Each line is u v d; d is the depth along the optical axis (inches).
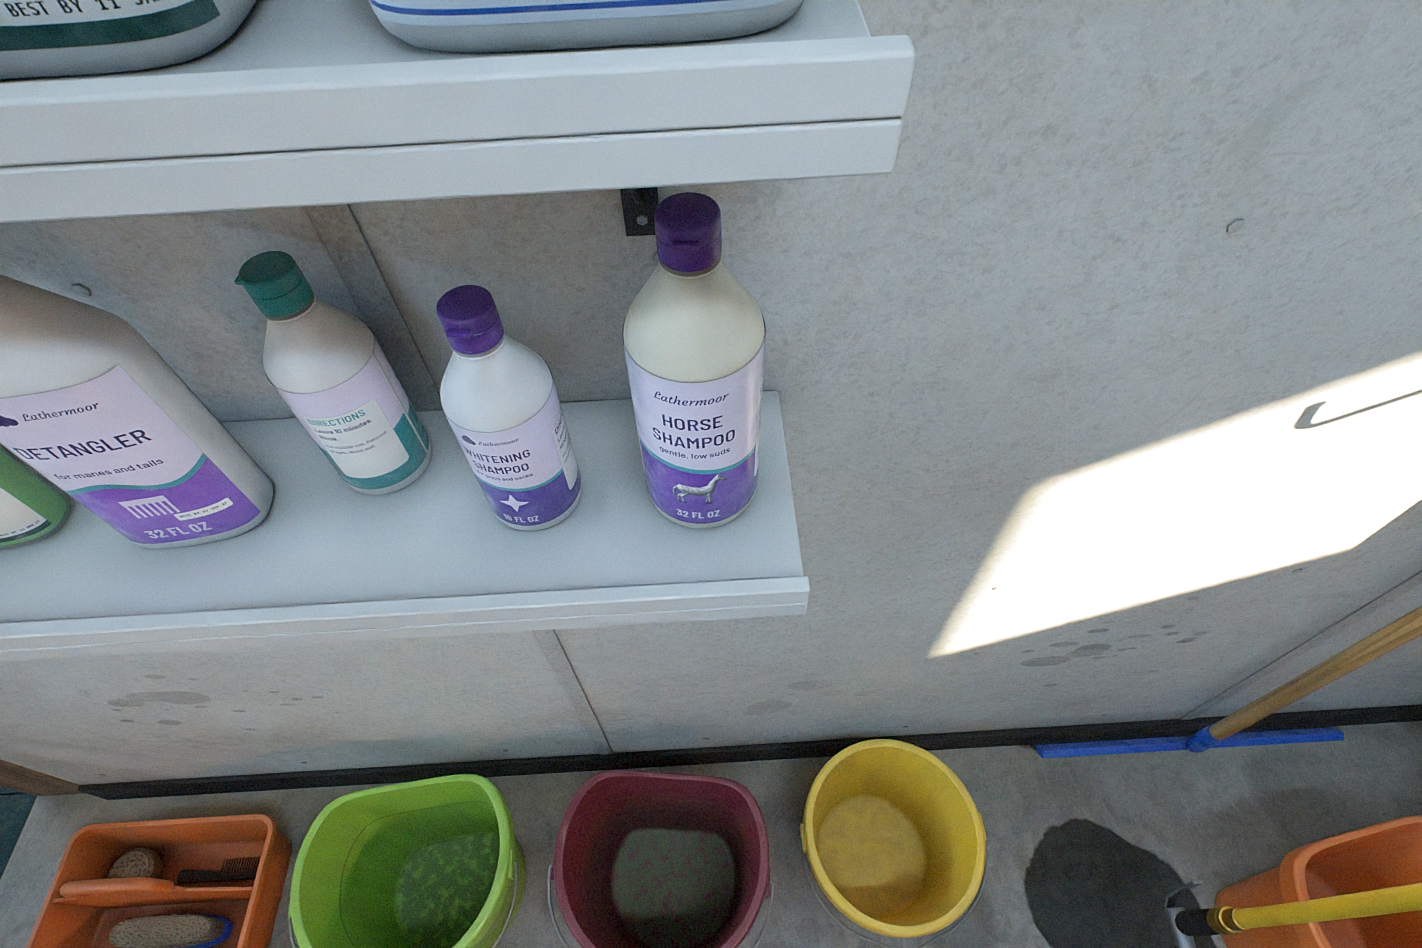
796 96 8.62
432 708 48.38
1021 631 42.72
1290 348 24.11
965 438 27.21
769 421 23.64
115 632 19.26
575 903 46.32
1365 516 33.60
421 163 9.06
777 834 58.60
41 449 17.45
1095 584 38.04
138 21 9.48
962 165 18.08
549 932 55.20
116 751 52.40
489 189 9.39
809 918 55.25
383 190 9.33
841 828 58.43
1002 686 50.62
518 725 52.22
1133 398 25.80
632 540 21.25
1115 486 30.44
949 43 15.72
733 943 43.57
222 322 20.94
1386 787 59.32
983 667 47.34
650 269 20.18
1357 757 60.69
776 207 18.79
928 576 36.32
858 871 56.67
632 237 19.30
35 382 15.96
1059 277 21.15
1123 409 26.28
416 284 20.19
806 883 56.58
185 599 20.56
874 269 20.57
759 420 19.07
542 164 9.15
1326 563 37.40
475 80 8.29
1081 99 16.87
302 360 18.06
